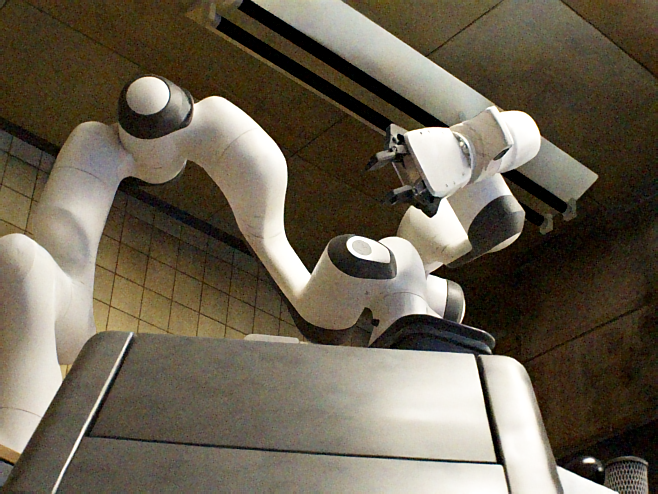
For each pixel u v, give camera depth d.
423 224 2.103
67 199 1.796
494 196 1.891
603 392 3.215
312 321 1.833
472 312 4.005
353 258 1.774
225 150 1.860
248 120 1.895
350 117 3.205
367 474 0.707
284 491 0.682
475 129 1.795
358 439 0.751
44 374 1.671
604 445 3.672
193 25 2.944
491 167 1.806
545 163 3.278
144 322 3.420
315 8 2.842
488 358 0.889
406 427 0.771
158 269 3.527
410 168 1.742
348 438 0.751
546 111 3.136
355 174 3.414
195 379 0.823
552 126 3.185
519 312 3.608
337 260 1.777
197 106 1.898
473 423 0.781
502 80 3.047
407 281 1.808
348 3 2.853
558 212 3.426
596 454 3.630
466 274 3.813
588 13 2.827
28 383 1.650
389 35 2.929
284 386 0.821
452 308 2.231
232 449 0.727
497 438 0.765
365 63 2.966
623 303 3.279
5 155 3.304
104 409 0.768
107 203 1.846
